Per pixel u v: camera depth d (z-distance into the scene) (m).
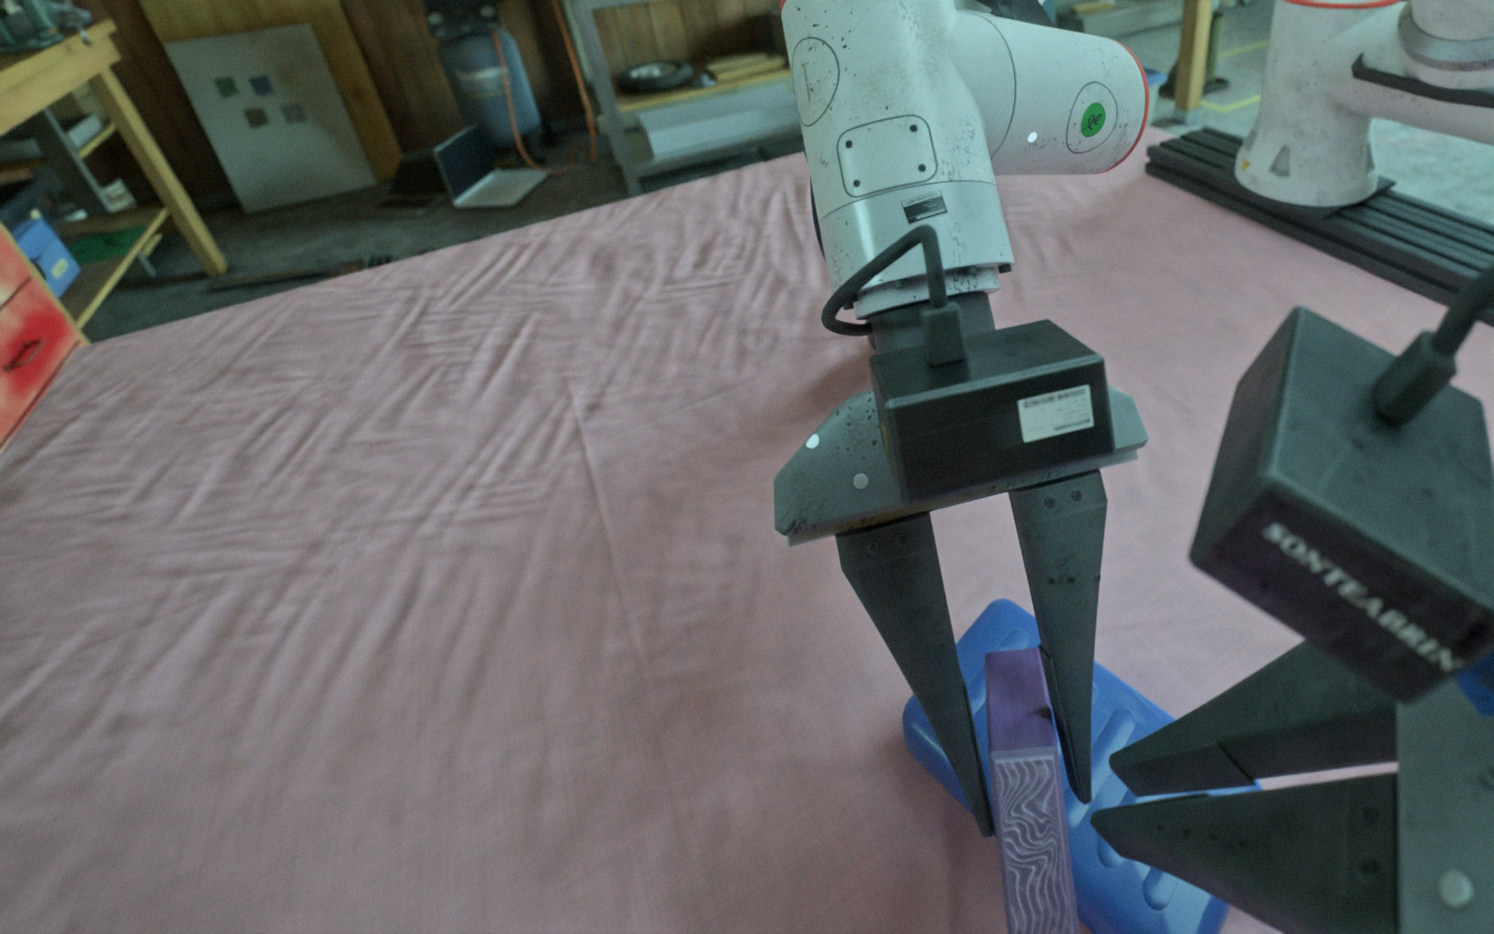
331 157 3.324
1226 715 0.229
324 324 0.789
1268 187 0.821
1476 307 0.142
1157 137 1.112
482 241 0.938
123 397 0.698
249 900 0.352
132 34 2.948
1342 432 0.149
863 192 0.288
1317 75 0.754
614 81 3.877
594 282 0.834
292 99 3.212
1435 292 0.709
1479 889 0.135
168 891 0.357
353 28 3.304
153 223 2.477
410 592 0.495
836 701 0.418
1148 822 0.221
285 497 0.576
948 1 0.324
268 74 3.154
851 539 0.279
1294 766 0.214
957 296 0.293
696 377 0.676
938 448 0.208
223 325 0.799
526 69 3.722
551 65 3.775
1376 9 0.718
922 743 0.369
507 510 0.552
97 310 2.575
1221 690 0.411
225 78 3.088
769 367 0.683
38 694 0.448
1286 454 0.139
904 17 0.301
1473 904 0.134
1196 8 3.283
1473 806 0.147
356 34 3.317
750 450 0.592
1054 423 0.214
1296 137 0.794
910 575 0.279
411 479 0.585
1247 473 0.142
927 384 0.213
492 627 0.469
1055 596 0.285
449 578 0.503
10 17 2.007
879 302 0.290
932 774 0.375
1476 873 0.137
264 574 0.514
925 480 0.209
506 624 0.471
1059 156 0.373
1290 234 0.831
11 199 2.208
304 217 3.158
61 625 0.488
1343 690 0.202
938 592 0.280
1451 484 0.145
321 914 0.346
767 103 3.374
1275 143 0.812
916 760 0.389
